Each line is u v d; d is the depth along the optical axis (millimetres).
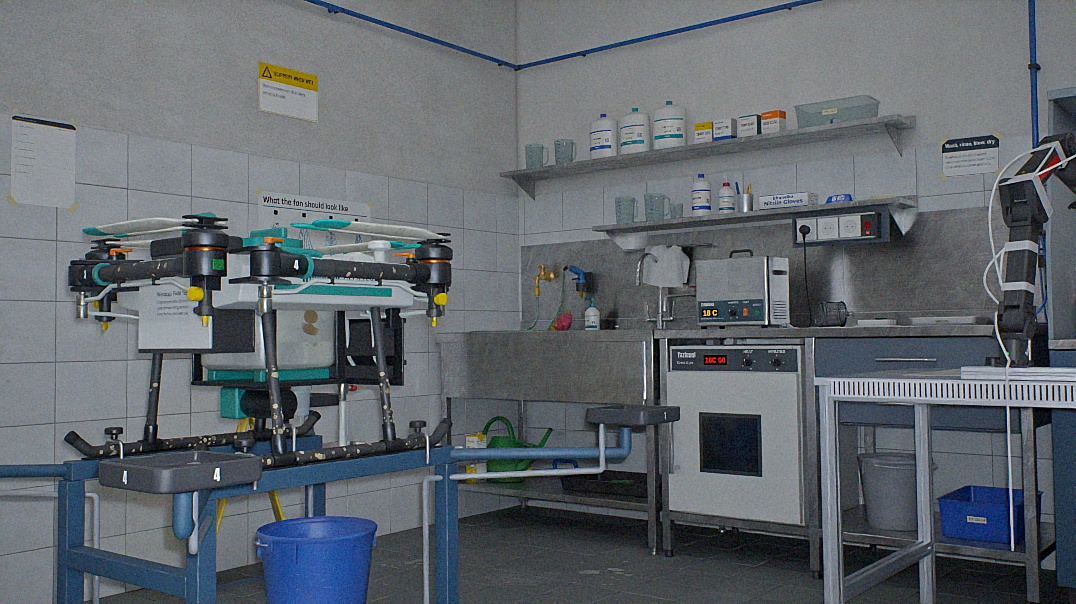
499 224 5170
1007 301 2359
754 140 4221
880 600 3284
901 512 3516
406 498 4582
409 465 2251
